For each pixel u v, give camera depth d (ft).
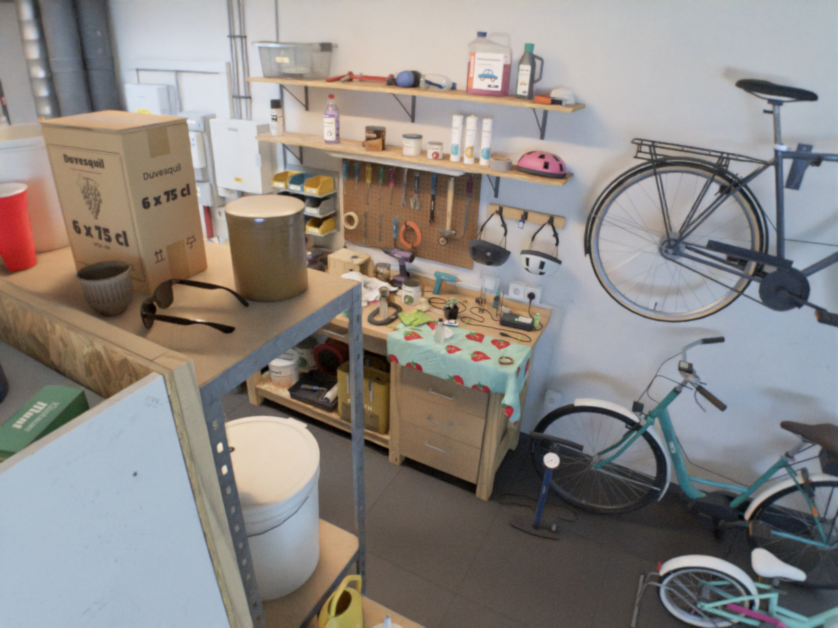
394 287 10.054
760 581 6.837
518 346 8.332
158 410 2.301
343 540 4.985
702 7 6.389
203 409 2.589
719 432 8.671
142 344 2.487
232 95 10.396
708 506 7.823
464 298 9.762
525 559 8.212
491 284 9.409
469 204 9.033
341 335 9.003
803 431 6.759
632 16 6.815
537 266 8.132
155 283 3.359
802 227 6.883
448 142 8.822
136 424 2.206
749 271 6.501
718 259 6.778
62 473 1.926
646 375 8.887
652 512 9.133
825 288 7.039
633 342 8.758
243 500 3.818
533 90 7.840
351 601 3.985
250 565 3.311
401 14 8.260
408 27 8.301
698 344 7.686
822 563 8.115
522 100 7.366
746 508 7.818
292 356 11.003
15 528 1.787
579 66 7.400
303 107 9.847
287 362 10.797
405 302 9.406
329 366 11.163
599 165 7.853
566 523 8.880
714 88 6.720
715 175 6.093
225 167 10.907
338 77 8.645
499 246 8.418
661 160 6.284
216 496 2.801
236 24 9.753
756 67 6.386
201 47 10.361
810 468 8.150
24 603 1.874
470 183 8.698
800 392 7.769
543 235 8.731
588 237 7.324
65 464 1.930
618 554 8.329
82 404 2.331
